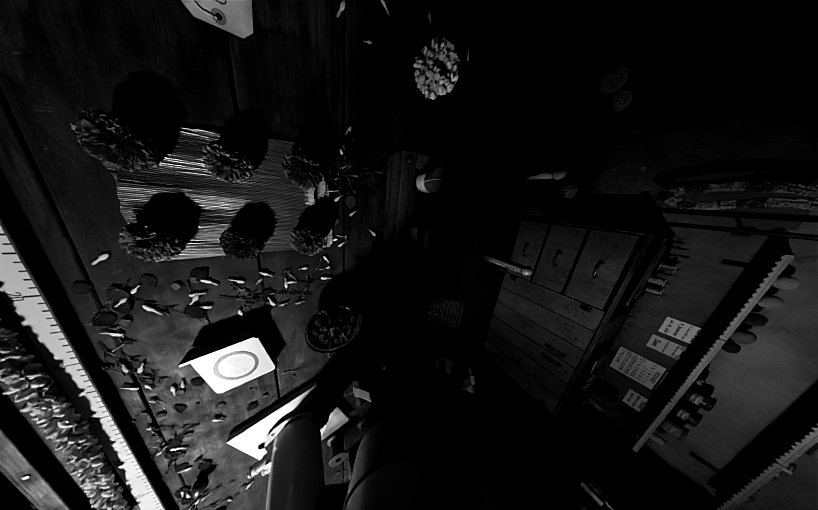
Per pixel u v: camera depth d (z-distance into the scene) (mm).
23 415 232
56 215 205
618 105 1264
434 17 300
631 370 1410
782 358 955
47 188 195
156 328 271
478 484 75
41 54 172
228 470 401
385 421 103
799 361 922
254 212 275
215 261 276
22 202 192
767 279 871
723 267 1077
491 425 1418
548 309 1470
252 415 384
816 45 776
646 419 1360
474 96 373
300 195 293
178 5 195
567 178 1392
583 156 1318
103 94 192
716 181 1081
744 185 900
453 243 258
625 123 1369
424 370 146
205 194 245
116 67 191
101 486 280
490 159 1351
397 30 284
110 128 176
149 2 187
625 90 1244
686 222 1173
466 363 186
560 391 1427
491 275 1818
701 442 1170
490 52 356
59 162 194
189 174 235
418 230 314
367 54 277
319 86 265
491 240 1648
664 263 1254
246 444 381
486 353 2015
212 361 294
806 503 926
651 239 1006
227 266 285
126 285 244
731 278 1058
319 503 91
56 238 208
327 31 250
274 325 345
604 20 1404
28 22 165
